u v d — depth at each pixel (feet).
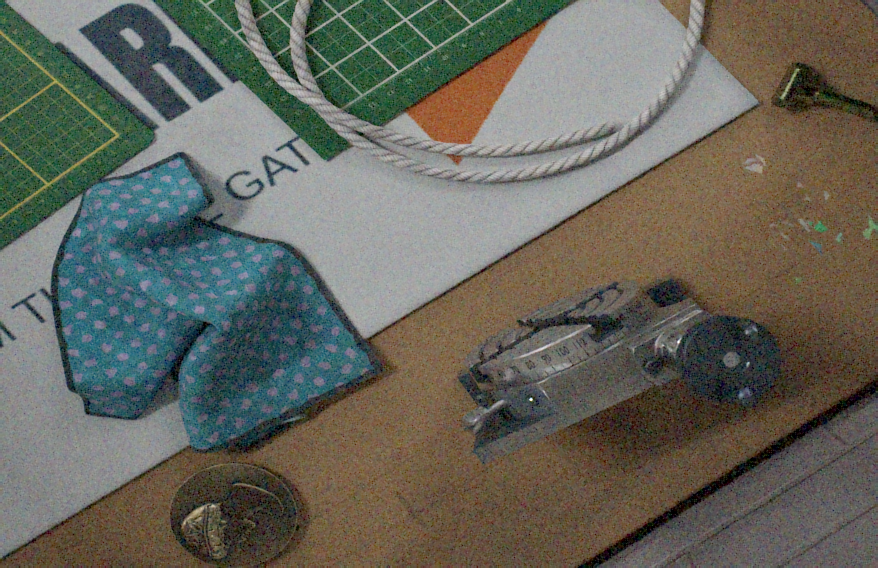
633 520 2.252
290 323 2.247
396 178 2.275
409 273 2.264
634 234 2.274
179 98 2.282
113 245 2.124
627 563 2.242
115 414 2.237
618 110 2.278
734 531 2.114
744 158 2.280
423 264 2.264
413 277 2.262
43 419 2.255
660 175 2.279
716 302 2.269
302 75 2.247
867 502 1.941
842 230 2.275
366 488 2.254
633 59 2.284
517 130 2.278
